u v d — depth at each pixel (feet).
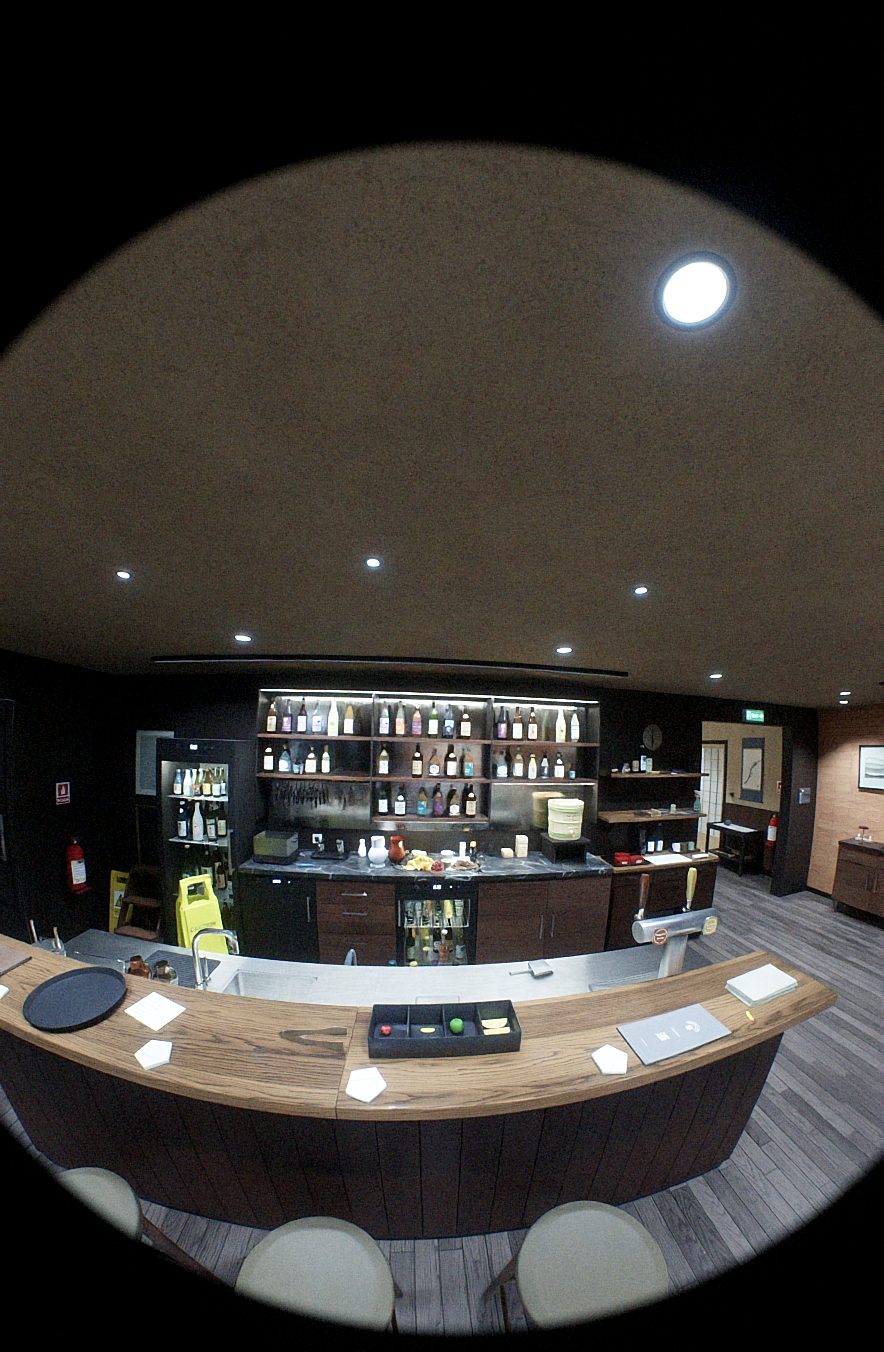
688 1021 2.382
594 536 2.684
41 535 1.970
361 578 3.641
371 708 9.203
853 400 0.904
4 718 4.948
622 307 0.886
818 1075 3.475
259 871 7.167
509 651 6.580
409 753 9.290
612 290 0.823
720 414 1.298
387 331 1.073
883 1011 4.171
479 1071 2.105
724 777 16.372
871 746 8.776
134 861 8.406
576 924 7.962
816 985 2.418
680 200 0.426
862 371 0.744
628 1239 1.200
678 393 1.246
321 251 0.692
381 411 1.535
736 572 2.884
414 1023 2.597
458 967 4.311
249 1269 0.900
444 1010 2.634
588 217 0.562
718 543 2.483
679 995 2.777
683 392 1.233
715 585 3.224
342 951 7.357
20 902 4.962
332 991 3.628
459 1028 2.484
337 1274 1.003
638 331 0.978
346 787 9.096
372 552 3.096
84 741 7.338
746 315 0.758
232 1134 1.983
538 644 6.028
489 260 0.765
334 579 3.642
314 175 0.417
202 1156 1.925
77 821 7.004
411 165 0.424
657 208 0.476
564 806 8.592
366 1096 1.800
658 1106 2.413
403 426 1.650
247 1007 2.523
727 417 1.303
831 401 0.969
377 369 1.271
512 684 9.707
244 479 1.961
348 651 6.788
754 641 4.757
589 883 8.010
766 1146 2.657
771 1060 2.585
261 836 7.959
